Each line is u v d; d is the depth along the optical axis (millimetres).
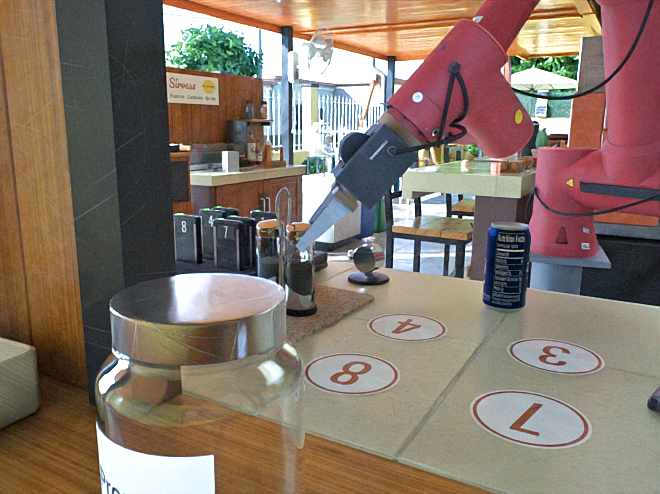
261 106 4732
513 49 6232
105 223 464
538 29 4940
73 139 465
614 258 1707
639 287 1688
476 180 1862
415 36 5391
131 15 441
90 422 489
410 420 497
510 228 763
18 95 517
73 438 464
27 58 502
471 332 711
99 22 426
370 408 518
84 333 505
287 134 5076
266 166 4455
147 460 255
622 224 1699
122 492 266
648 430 485
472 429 483
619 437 473
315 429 481
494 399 536
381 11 4225
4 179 552
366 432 477
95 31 430
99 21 426
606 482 413
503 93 710
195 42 19169
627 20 884
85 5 430
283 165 4554
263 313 268
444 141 634
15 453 442
